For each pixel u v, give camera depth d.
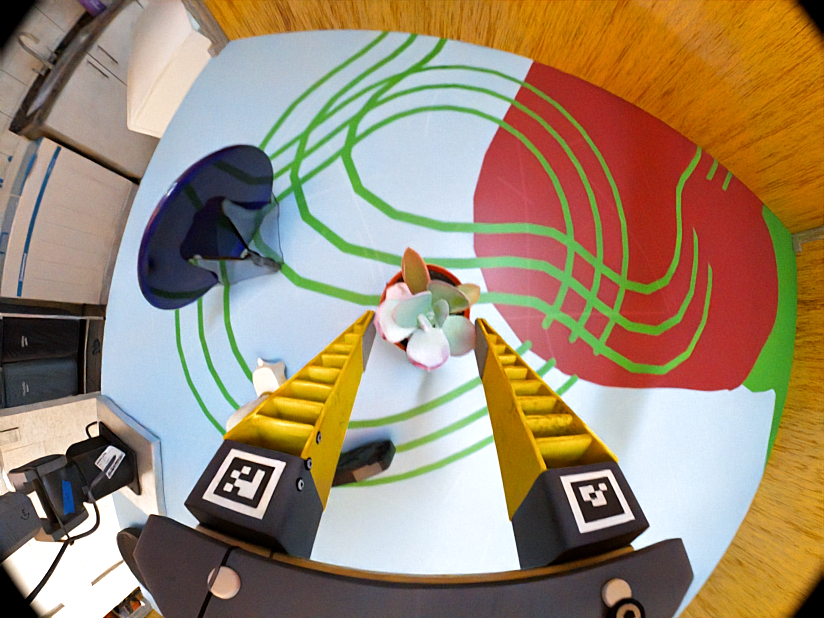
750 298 0.248
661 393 0.246
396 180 0.262
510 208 0.259
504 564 0.238
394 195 0.261
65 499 0.109
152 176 0.271
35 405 0.289
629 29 0.164
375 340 0.254
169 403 0.254
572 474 0.058
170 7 0.396
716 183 0.258
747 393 0.240
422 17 0.244
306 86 0.272
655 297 0.252
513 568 0.237
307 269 0.259
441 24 0.251
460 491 0.245
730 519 0.225
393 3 0.227
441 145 0.264
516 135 0.263
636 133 0.263
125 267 0.264
